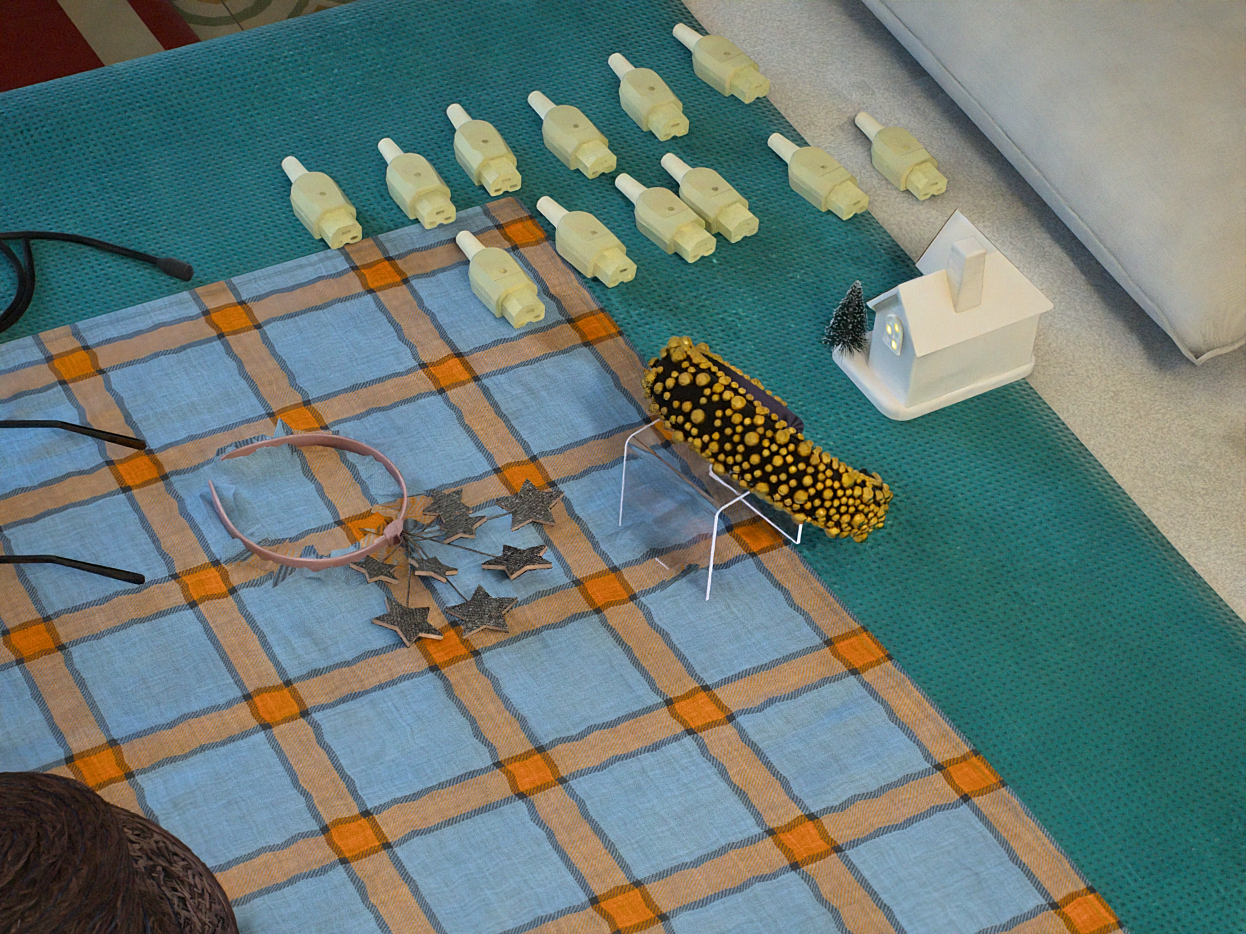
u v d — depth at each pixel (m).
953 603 1.943
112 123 2.247
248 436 2.015
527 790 1.806
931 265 2.073
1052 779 1.839
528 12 2.382
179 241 2.160
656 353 2.104
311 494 1.979
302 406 2.040
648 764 1.827
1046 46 2.209
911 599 1.944
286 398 2.045
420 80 2.316
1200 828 1.817
